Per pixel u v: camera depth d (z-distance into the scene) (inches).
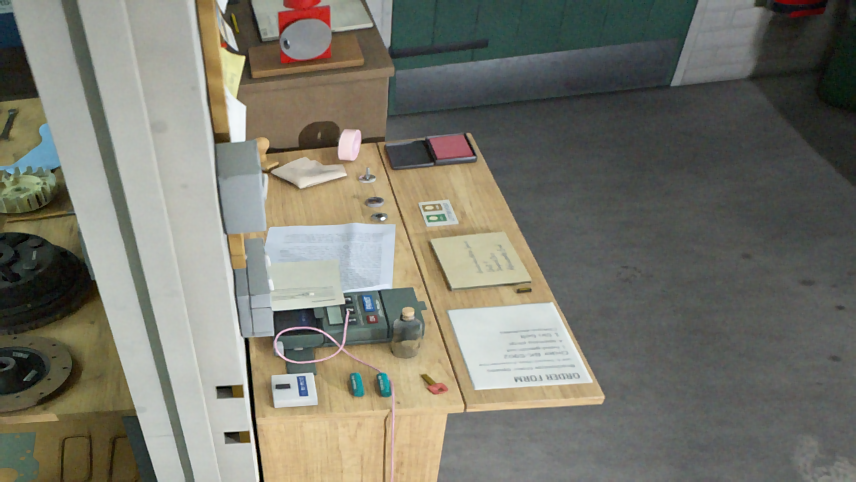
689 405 84.02
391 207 65.73
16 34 111.44
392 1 119.30
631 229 104.65
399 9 119.40
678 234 102.68
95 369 51.67
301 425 52.38
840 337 87.40
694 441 80.88
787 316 90.56
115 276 35.38
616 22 119.73
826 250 96.91
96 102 29.06
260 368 55.09
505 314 55.31
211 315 36.99
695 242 101.19
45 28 27.06
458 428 86.25
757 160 110.89
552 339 53.09
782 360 86.36
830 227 99.58
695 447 80.38
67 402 49.96
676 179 110.53
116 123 29.18
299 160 71.46
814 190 104.83
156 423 43.27
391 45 123.64
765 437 80.02
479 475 81.73
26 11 26.64
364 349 54.93
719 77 125.61
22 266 55.47
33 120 77.03
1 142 74.87
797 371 85.07
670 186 109.66
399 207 65.62
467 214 63.67
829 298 91.52
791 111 117.73
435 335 54.89
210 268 34.84
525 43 122.61
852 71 112.44
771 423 81.05
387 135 128.96
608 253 102.08
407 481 56.81
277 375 53.43
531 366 51.72
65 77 28.37
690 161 112.89
